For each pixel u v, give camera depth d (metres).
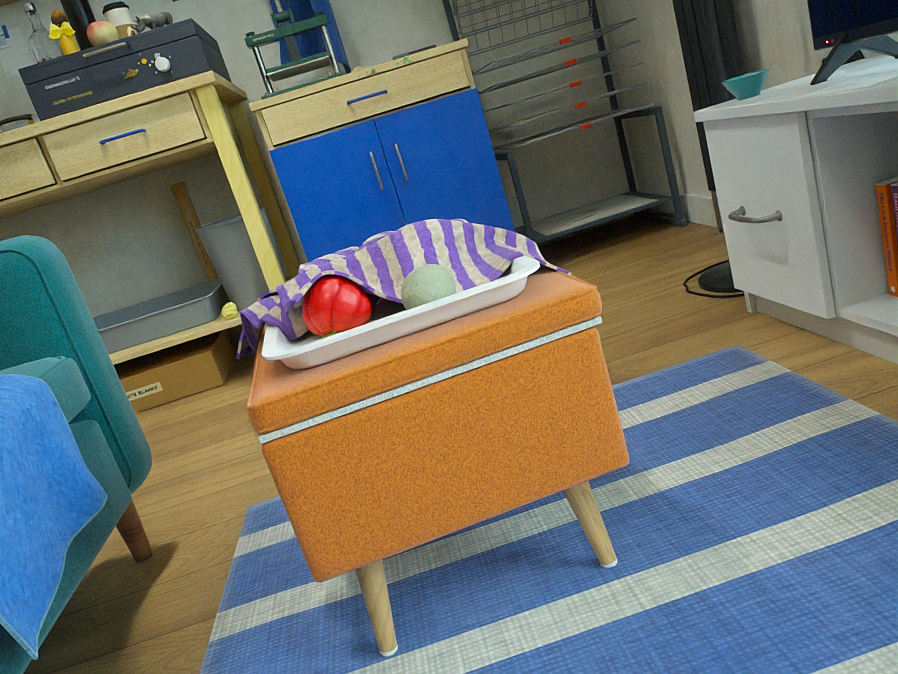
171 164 2.622
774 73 1.899
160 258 2.868
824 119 1.198
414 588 0.990
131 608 1.175
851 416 1.071
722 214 1.556
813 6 1.341
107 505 1.130
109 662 1.047
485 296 0.808
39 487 0.914
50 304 1.160
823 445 1.021
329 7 2.584
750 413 1.169
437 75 2.279
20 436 0.904
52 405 1.004
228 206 2.855
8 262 1.130
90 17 2.141
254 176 2.755
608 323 1.833
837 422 1.066
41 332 1.157
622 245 2.613
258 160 2.743
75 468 0.984
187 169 2.803
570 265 2.555
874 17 1.206
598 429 0.824
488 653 0.829
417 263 0.895
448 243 0.923
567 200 3.025
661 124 2.528
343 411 0.760
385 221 2.367
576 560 0.944
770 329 1.494
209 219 2.857
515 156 2.954
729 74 1.958
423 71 2.271
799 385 1.208
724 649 0.735
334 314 0.823
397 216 2.368
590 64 2.906
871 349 1.255
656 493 1.037
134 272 2.868
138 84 2.092
